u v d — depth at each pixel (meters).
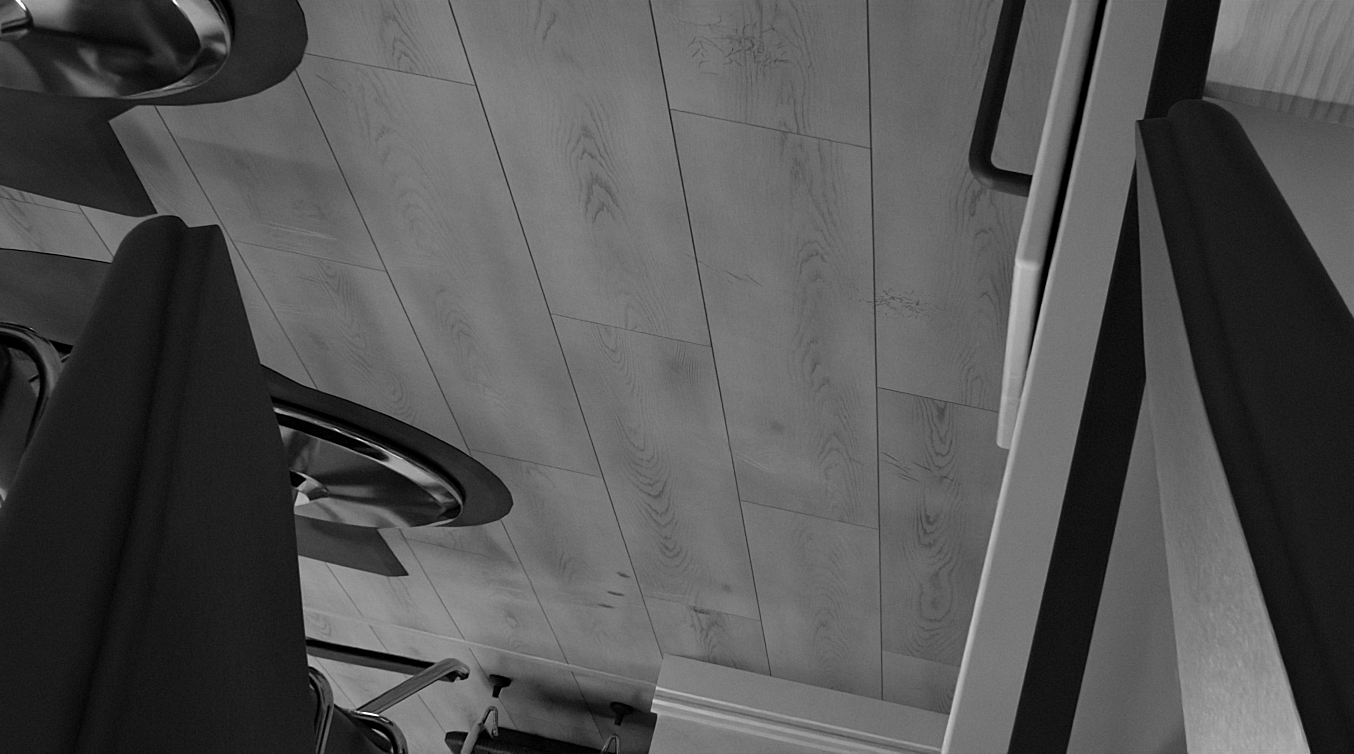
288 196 3.433
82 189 3.557
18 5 2.893
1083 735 1.424
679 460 4.092
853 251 3.166
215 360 0.093
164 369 0.090
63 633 0.081
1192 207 0.089
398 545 4.998
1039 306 1.578
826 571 4.477
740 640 5.059
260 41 2.970
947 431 3.681
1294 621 0.076
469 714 6.372
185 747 0.085
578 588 4.978
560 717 6.145
